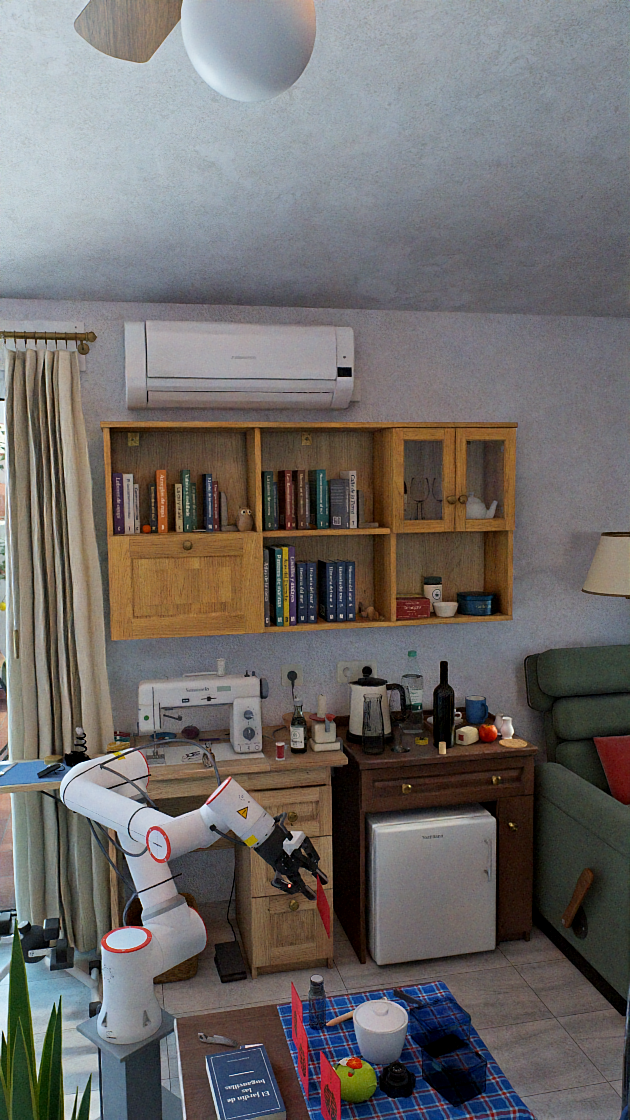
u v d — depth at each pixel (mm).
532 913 3276
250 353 2956
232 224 2575
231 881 3332
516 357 3385
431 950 2981
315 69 1937
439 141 2230
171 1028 2007
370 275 2962
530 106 2112
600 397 3478
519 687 3520
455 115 2129
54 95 1969
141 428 2924
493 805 3089
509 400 3395
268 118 2097
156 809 1950
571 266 2987
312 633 3310
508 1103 1487
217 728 3264
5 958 3076
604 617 3573
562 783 3013
